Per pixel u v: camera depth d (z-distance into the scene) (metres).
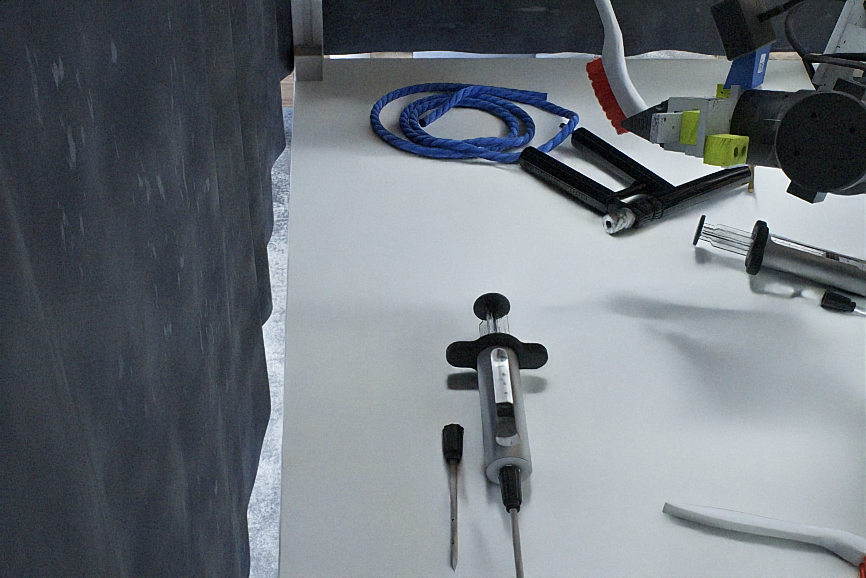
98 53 0.220
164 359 0.285
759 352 0.700
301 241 0.799
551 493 0.573
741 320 0.733
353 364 0.667
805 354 0.700
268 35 0.846
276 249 2.239
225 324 0.386
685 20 1.210
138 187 0.254
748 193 0.911
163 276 0.280
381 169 0.915
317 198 0.862
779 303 0.755
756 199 0.901
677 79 1.152
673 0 1.189
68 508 0.140
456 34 1.177
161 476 0.271
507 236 0.822
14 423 0.116
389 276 0.761
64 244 0.194
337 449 0.596
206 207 0.336
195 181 0.317
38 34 0.177
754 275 0.788
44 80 0.181
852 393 0.664
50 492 0.130
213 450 0.351
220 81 0.454
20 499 0.116
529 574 0.521
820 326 0.731
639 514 0.561
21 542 0.115
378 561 0.524
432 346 0.688
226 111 0.468
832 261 0.758
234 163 0.490
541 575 0.521
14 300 0.122
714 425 0.630
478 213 0.853
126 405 0.238
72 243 0.198
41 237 0.178
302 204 0.851
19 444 0.117
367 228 0.822
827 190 0.501
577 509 0.563
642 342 0.703
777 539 0.549
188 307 0.306
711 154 0.586
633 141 0.996
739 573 0.527
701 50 1.231
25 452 0.119
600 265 0.790
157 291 0.276
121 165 0.241
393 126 0.998
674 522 0.557
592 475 0.587
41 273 0.174
